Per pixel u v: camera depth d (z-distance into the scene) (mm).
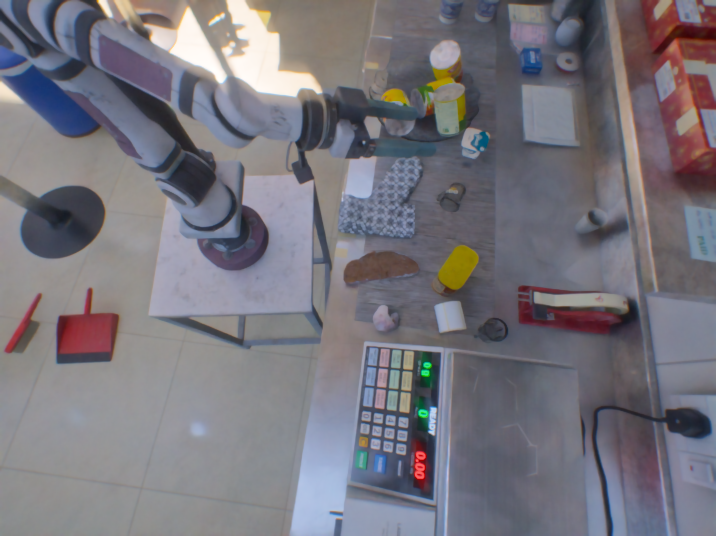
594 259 858
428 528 581
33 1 353
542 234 878
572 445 614
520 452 610
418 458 634
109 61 367
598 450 724
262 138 2021
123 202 1884
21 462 1487
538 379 649
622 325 760
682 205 467
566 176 933
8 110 2072
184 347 1644
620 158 835
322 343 789
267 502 1447
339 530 582
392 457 650
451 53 915
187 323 1025
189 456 1499
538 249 865
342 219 832
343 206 844
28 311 1621
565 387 645
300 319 1689
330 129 410
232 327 1675
